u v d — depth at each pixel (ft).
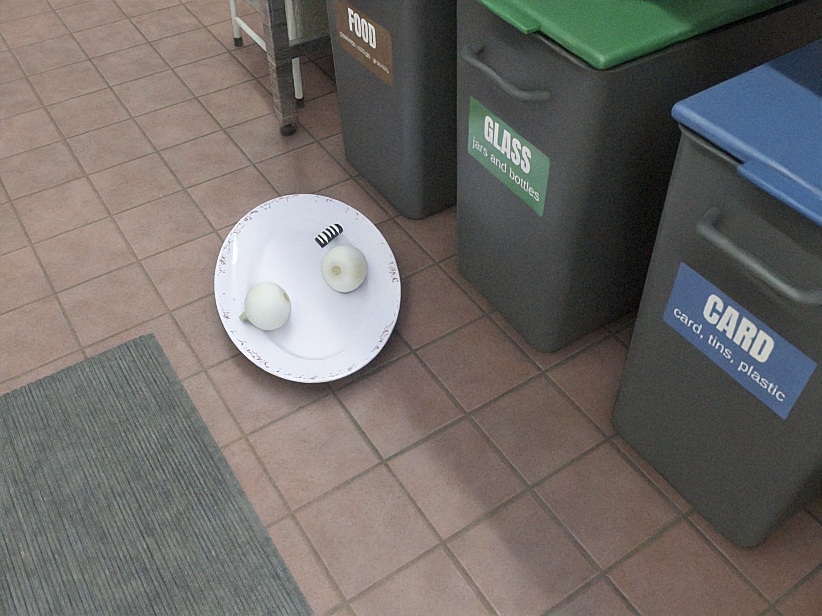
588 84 2.941
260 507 3.562
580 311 4.041
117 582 3.305
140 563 3.363
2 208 4.987
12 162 5.317
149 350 4.168
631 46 2.845
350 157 5.253
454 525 3.508
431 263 4.667
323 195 5.097
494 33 3.304
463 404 3.963
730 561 3.400
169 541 3.425
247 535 3.454
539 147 3.369
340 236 4.734
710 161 2.583
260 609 3.224
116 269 4.614
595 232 3.588
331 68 6.180
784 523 3.525
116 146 5.450
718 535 3.483
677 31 2.930
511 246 3.941
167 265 4.640
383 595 3.287
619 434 3.826
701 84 3.261
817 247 2.378
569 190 3.335
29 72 6.109
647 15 3.001
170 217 4.938
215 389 4.017
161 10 6.823
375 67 4.380
